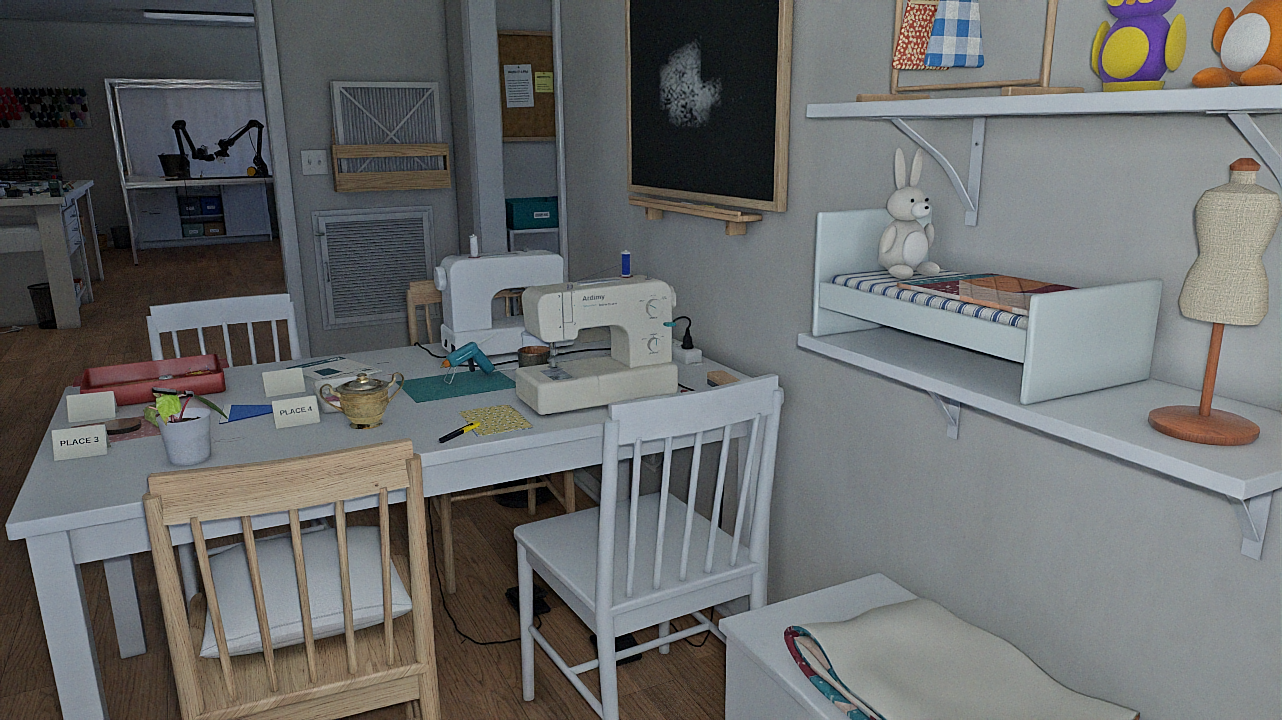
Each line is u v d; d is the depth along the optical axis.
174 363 2.278
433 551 2.680
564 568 1.867
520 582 2.073
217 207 10.674
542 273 2.481
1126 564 1.382
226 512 1.309
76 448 1.731
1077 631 1.480
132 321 6.492
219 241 10.791
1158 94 0.960
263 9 3.982
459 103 4.316
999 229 1.519
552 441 1.856
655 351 2.036
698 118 2.315
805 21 1.909
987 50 1.494
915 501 1.791
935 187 1.637
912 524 1.807
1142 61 1.063
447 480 1.813
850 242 1.559
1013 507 1.568
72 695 1.564
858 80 1.784
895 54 1.398
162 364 2.265
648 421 1.605
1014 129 1.466
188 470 1.291
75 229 6.843
